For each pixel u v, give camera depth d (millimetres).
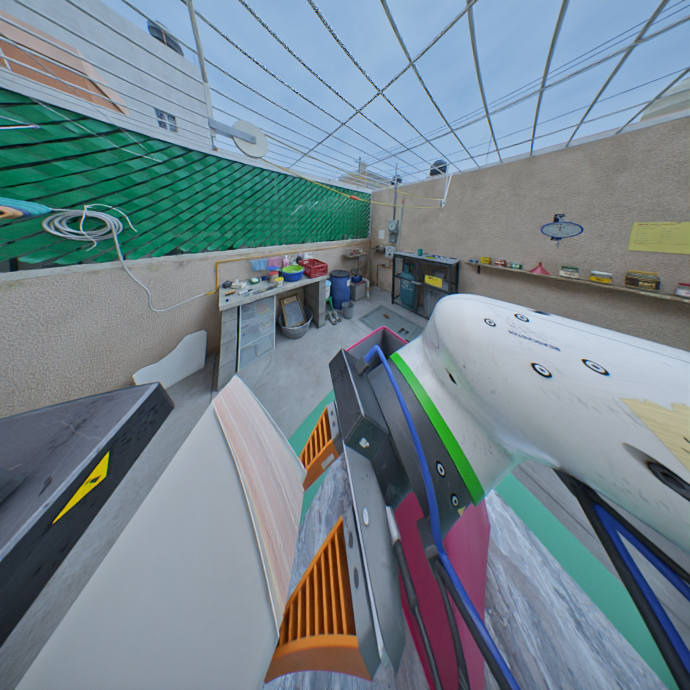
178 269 1527
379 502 184
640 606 131
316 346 1805
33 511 80
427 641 161
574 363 124
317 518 458
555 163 1787
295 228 2311
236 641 168
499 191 2024
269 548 174
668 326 1553
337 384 192
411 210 2832
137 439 100
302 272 1900
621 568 136
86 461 86
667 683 428
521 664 400
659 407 114
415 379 215
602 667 418
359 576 172
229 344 1423
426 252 2653
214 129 446
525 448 150
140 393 101
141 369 1437
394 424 196
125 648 188
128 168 1359
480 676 366
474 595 379
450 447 185
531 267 1883
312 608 181
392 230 3071
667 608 970
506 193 1986
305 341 1875
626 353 128
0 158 1158
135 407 97
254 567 171
